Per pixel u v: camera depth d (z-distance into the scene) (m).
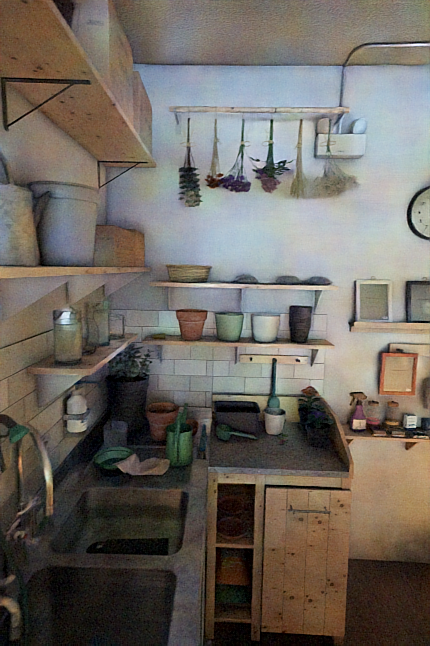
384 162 2.341
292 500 1.950
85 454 2.042
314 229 2.398
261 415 2.525
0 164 1.281
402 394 2.457
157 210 2.408
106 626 1.316
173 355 2.511
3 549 1.174
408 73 2.279
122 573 1.298
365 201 2.371
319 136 2.261
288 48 2.113
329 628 2.029
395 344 2.456
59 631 1.321
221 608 2.120
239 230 2.410
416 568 2.600
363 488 2.597
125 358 2.305
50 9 0.937
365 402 2.525
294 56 2.190
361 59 2.216
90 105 1.472
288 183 2.369
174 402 2.550
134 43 2.099
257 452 2.099
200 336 2.362
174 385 2.535
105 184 2.260
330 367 2.502
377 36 2.005
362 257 2.412
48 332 1.631
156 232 2.424
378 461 2.572
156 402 2.553
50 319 1.664
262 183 2.225
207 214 2.403
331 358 2.495
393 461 2.569
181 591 1.206
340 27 1.934
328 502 1.946
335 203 2.376
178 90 2.320
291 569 1.995
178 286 2.255
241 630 2.128
